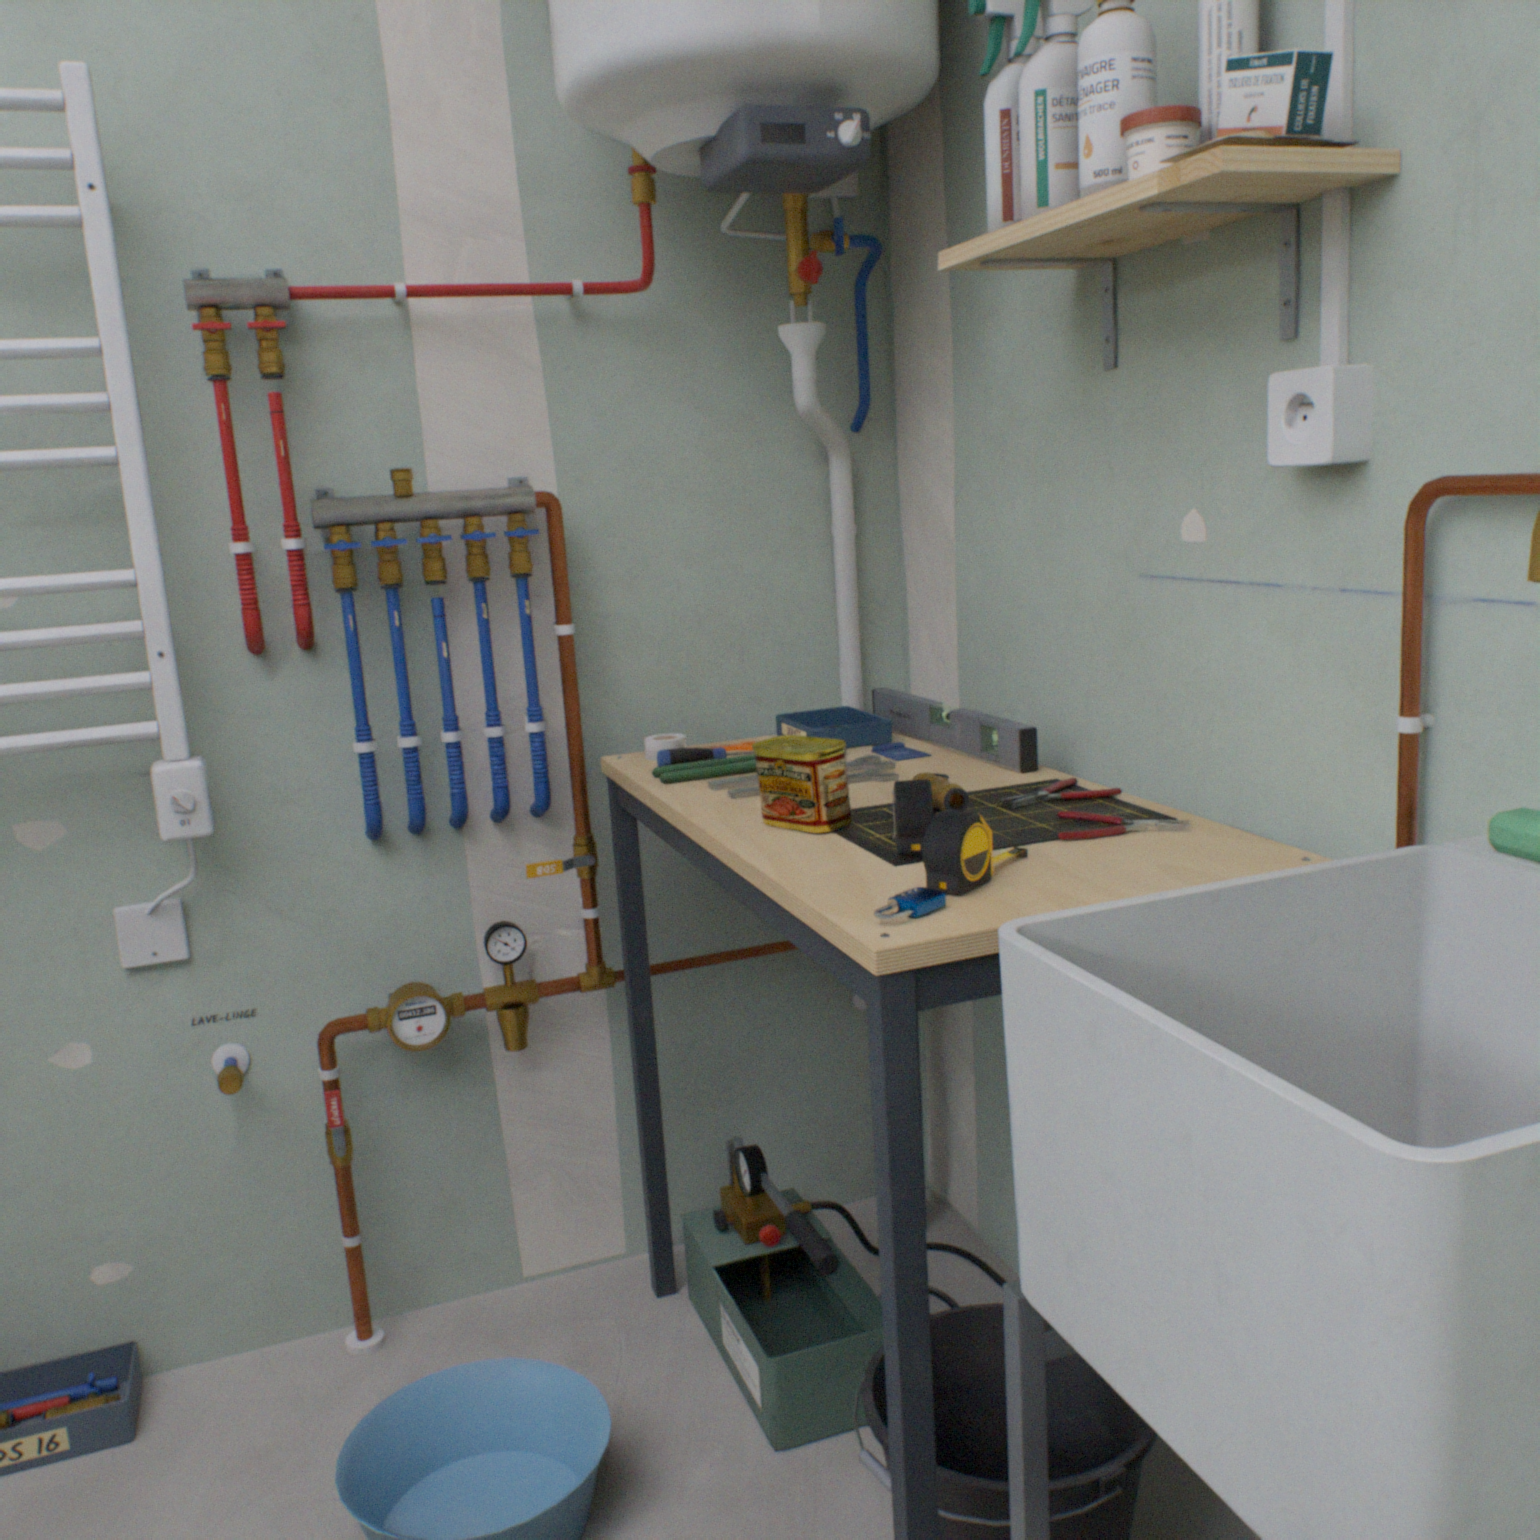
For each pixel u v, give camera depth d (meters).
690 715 1.996
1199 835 1.300
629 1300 1.992
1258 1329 0.728
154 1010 1.813
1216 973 1.021
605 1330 1.925
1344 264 1.168
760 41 1.427
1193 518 1.406
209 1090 1.853
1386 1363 0.643
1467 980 1.065
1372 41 1.118
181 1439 1.754
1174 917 1.001
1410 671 1.130
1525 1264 0.635
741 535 1.978
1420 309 1.107
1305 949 1.046
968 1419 1.522
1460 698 1.118
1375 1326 0.644
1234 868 1.190
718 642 1.992
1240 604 1.356
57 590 1.608
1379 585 1.184
